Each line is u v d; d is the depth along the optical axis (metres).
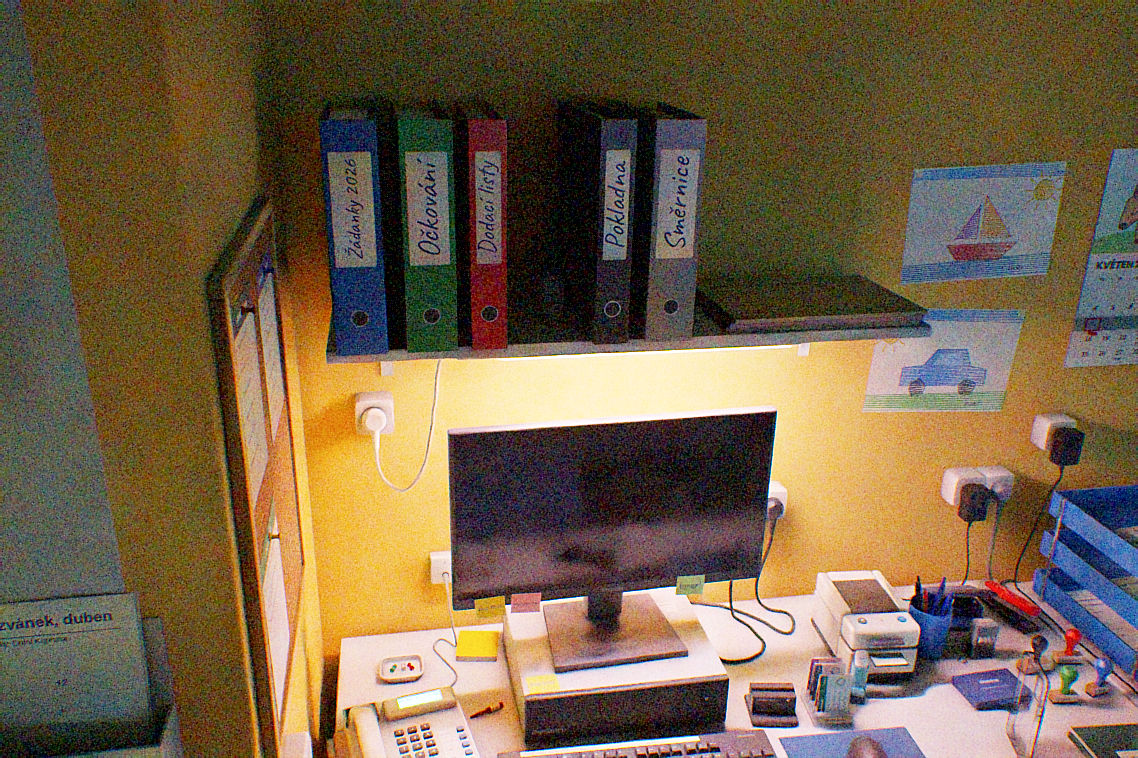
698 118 1.312
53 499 0.851
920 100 1.623
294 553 1.316
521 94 1.502
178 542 0.887
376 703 1.558
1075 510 1.833
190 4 0.837
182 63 0.789
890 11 1.559
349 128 1.201
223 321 0.850
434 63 1.463
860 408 1.824
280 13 1.401
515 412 1.699
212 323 0.849
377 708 1.547
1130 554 1.702
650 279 1.348
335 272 1.264
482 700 1.634
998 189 1.708
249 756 0.987
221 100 0.972
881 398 1.823
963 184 1.692
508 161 1.537
